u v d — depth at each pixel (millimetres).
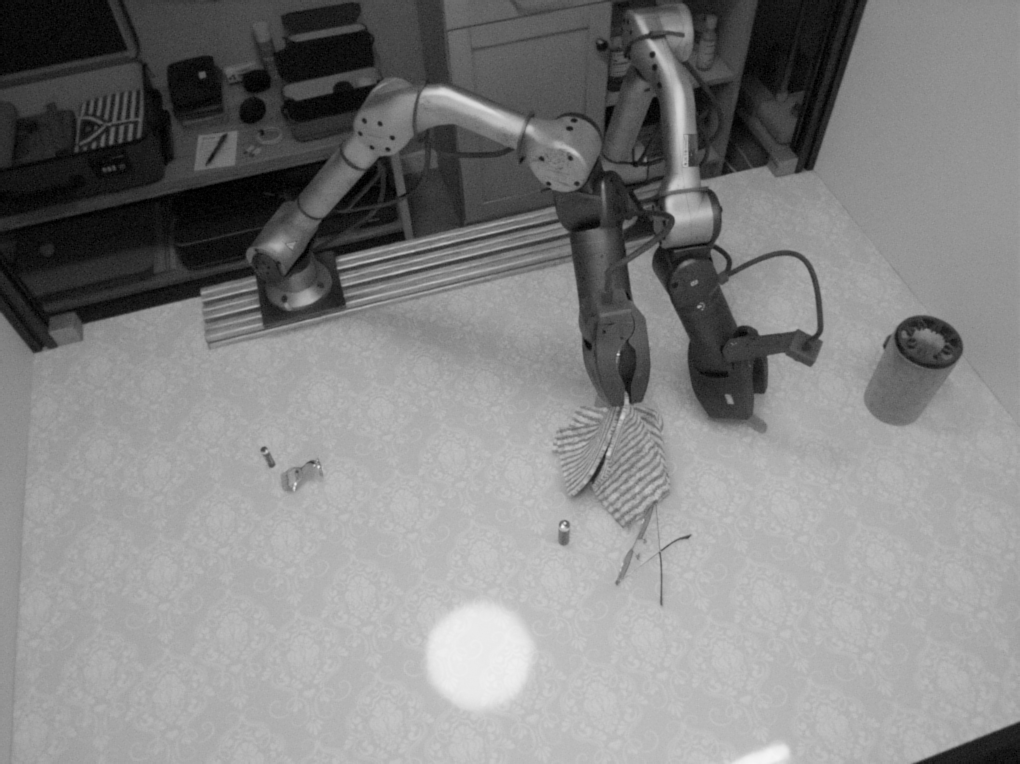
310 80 2205
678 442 1176
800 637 1004
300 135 2126
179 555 1089
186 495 1143
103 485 1156
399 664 996
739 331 1097
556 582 1055
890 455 1155
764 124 2774
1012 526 1084
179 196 2420
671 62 932
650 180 1337
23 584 1068
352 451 1180
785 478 1137
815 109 1404
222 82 2316
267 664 1000
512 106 2284
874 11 1249
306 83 2208
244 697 976
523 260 1359
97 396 1250
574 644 1006
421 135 2748
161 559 1086
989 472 1134
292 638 1018
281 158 2127
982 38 1061
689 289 1011
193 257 2344
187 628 1029
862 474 1138
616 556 1074
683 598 1038
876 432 1178
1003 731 78
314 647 1011
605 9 2125
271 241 1196
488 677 985
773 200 1477
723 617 1022
